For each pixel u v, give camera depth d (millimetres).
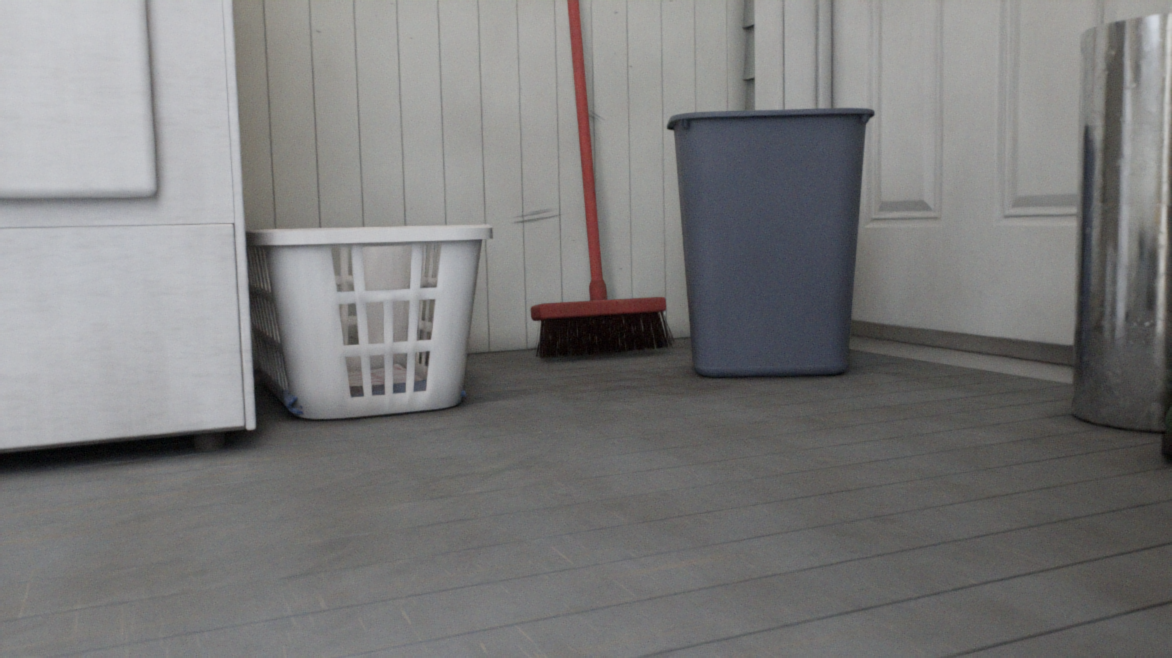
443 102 2054
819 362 1698
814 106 2243
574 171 2181
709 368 1711
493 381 1737
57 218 1125
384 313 1403
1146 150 1186
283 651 640
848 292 1689
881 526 870
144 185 1126
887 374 1713
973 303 1911
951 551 801
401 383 1576
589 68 2176
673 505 950
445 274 1426
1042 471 1044
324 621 688
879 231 2135
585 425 1338
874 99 2133
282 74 1925
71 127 1092
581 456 1159
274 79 1920
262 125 1918
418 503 977
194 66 1169
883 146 2110
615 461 1131
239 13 1886
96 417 1156
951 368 1764
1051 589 715
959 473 1046
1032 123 1764
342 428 1356
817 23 2224
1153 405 1205
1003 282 1843
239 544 862
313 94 1952
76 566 814
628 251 2248
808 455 1139
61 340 1135
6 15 1060
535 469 1103
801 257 1671
